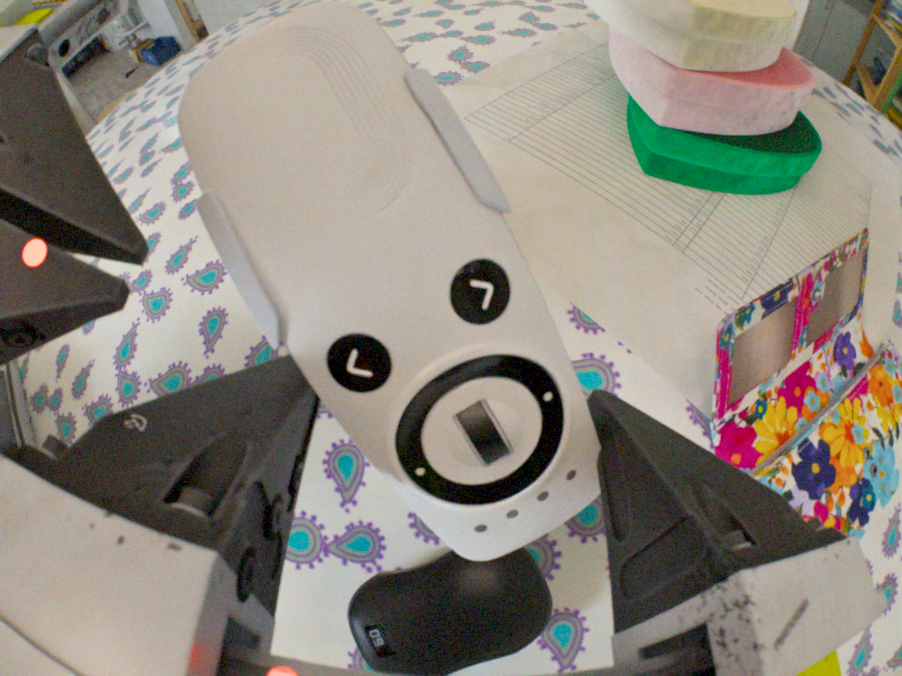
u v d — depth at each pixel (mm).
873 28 868
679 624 51
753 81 194
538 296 78
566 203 281
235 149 58
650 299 243
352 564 194
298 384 77
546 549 190
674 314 237
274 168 59
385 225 65
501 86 354
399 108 62
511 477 87
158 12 2385
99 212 56
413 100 63
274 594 59
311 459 221
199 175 60
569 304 247
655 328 235
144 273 301
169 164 373
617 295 246
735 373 181
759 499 63
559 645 166
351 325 69
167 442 50
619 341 234
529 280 77
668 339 231
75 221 52
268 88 55
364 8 502
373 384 73
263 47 53
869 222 255
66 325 53
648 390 219
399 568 192
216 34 579
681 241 260
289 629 179
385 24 457
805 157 228
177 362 258
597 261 258
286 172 60
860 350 206
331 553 198
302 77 56
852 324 208
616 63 269
